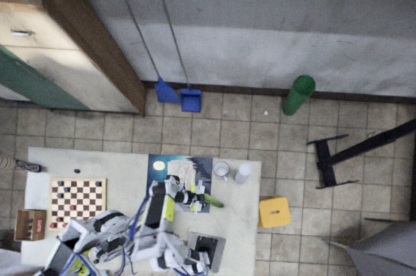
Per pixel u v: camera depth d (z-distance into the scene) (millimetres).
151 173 647
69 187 638
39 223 627
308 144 1347
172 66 1159
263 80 1234
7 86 1097
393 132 757
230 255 648
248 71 1161
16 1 608
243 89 1333
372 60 1022
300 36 907
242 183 637
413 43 907
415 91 1251
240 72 1174
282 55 1025
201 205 565
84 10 785
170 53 1059
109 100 1183
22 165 583
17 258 945
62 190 638
